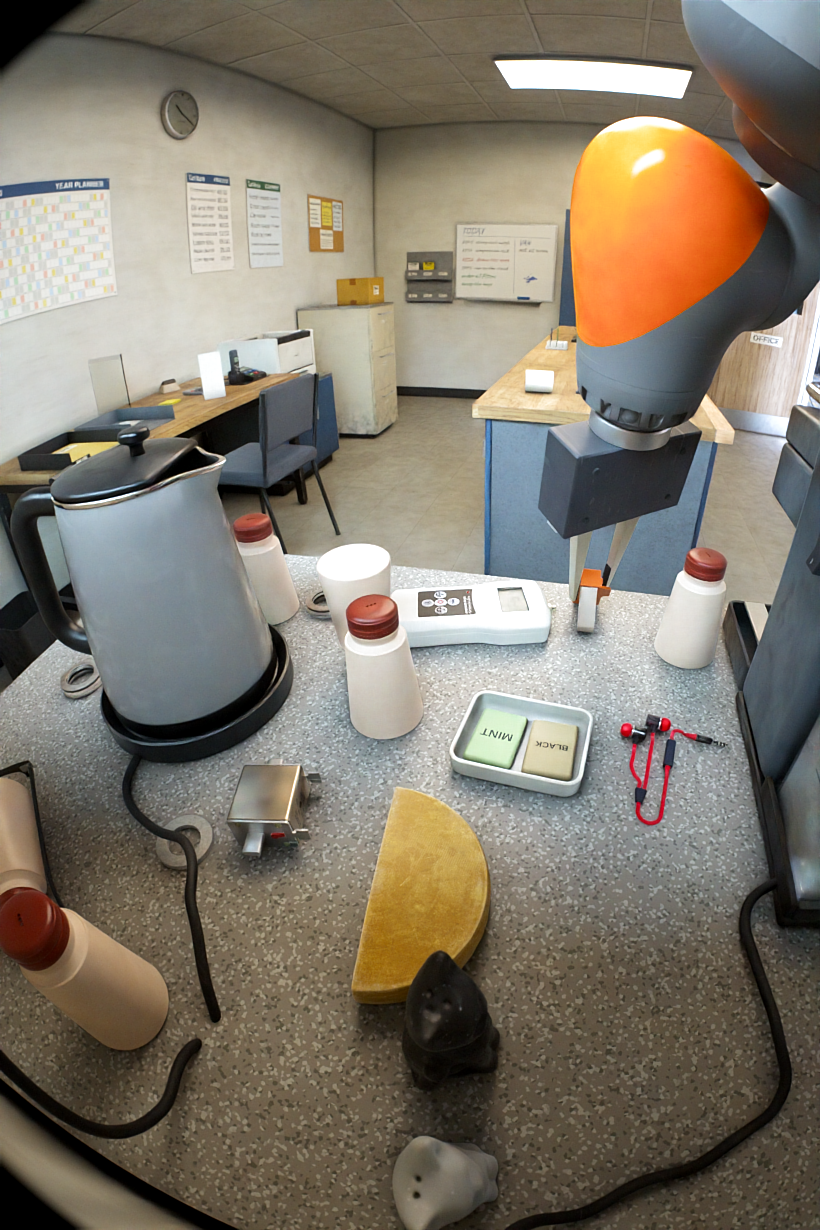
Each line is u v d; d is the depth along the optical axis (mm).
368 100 3058
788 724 349
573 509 428
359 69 2408
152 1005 220
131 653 341
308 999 255
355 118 3492
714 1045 242
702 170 232
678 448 435
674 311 292
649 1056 240
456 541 2684
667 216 248
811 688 326
